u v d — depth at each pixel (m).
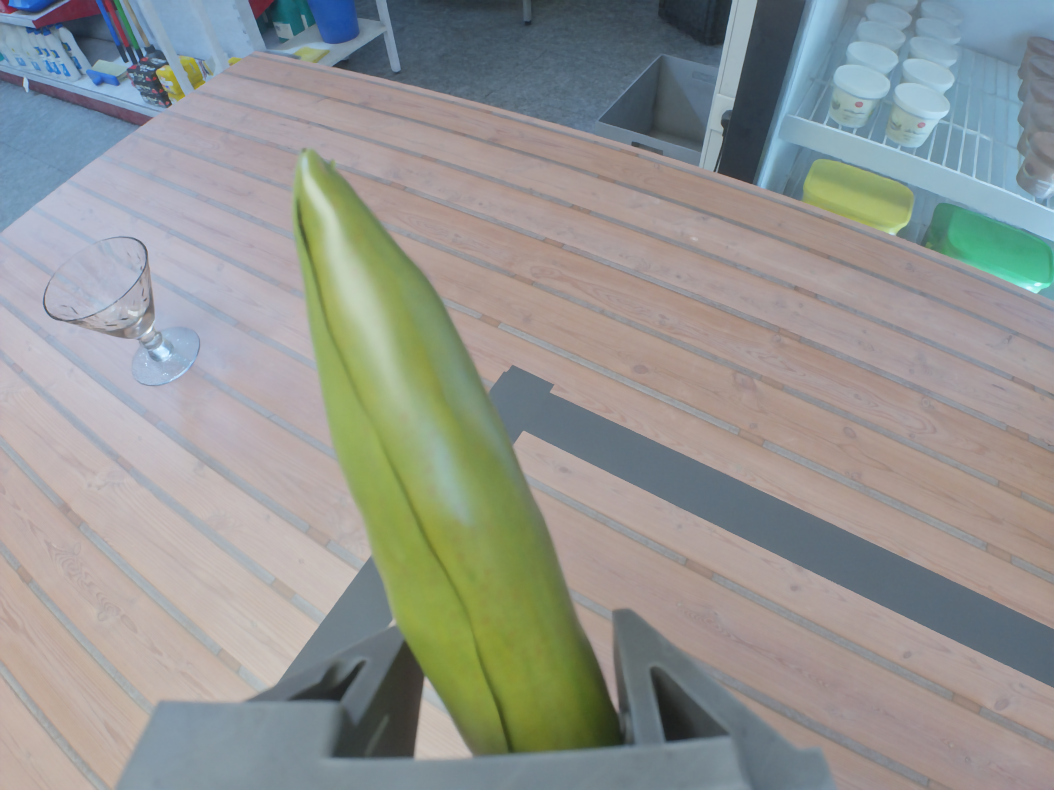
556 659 0.103
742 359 0.429
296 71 0.714
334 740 0.075
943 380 0.410
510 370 0.433
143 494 0.391
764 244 0.494
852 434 0.390
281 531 0.372
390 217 0.536
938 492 0.362
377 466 0.097
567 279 0.481
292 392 0.433
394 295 0.096
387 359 0.094
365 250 0.096
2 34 2.485
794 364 0.424
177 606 0.347
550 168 0.565
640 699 0.103
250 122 0.651
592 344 0.443
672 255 0.491
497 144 0.592
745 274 0.476
